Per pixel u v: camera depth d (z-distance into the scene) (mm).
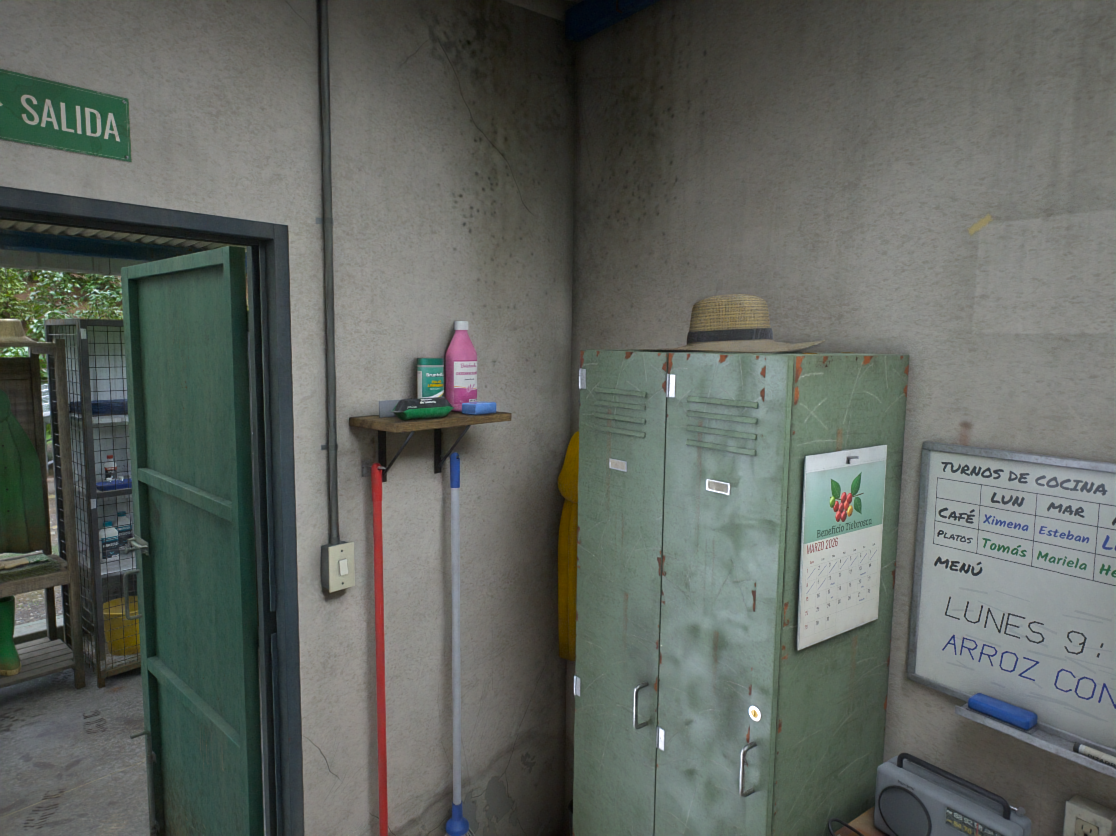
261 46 1598
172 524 2282
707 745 1498
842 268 1652
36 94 1298
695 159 1988
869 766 1599
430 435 2047
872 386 1460
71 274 19578
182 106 1486
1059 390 1319
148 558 2455
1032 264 1343
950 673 1494
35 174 1309
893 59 1532
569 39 2326
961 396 1457
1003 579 1402
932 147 1477
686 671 1536
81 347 3531
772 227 1798
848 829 1496
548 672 2531
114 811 2774
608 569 1727
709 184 1953
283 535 1734
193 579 2184
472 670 2248
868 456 1457
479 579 2239
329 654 1855
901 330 1549
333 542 1810
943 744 1525
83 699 3623
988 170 1395
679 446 1517
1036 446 1354
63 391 3571
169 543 2315
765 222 1814
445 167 2011
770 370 1322
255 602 1894
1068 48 1279
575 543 2357
